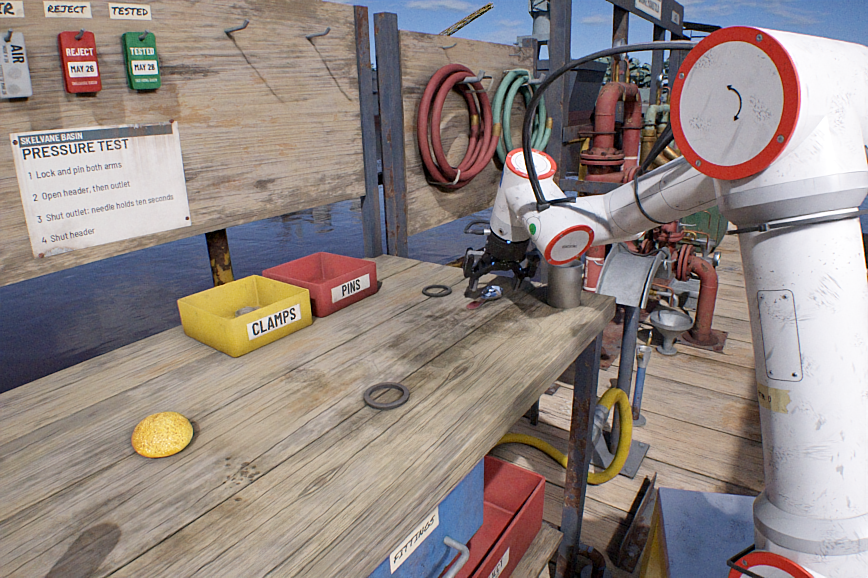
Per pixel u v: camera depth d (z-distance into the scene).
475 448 0.630
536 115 1.942
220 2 0.903
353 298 1.051
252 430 0.651
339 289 1.011
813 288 0.357
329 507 0.521
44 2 0.676
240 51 0.957
